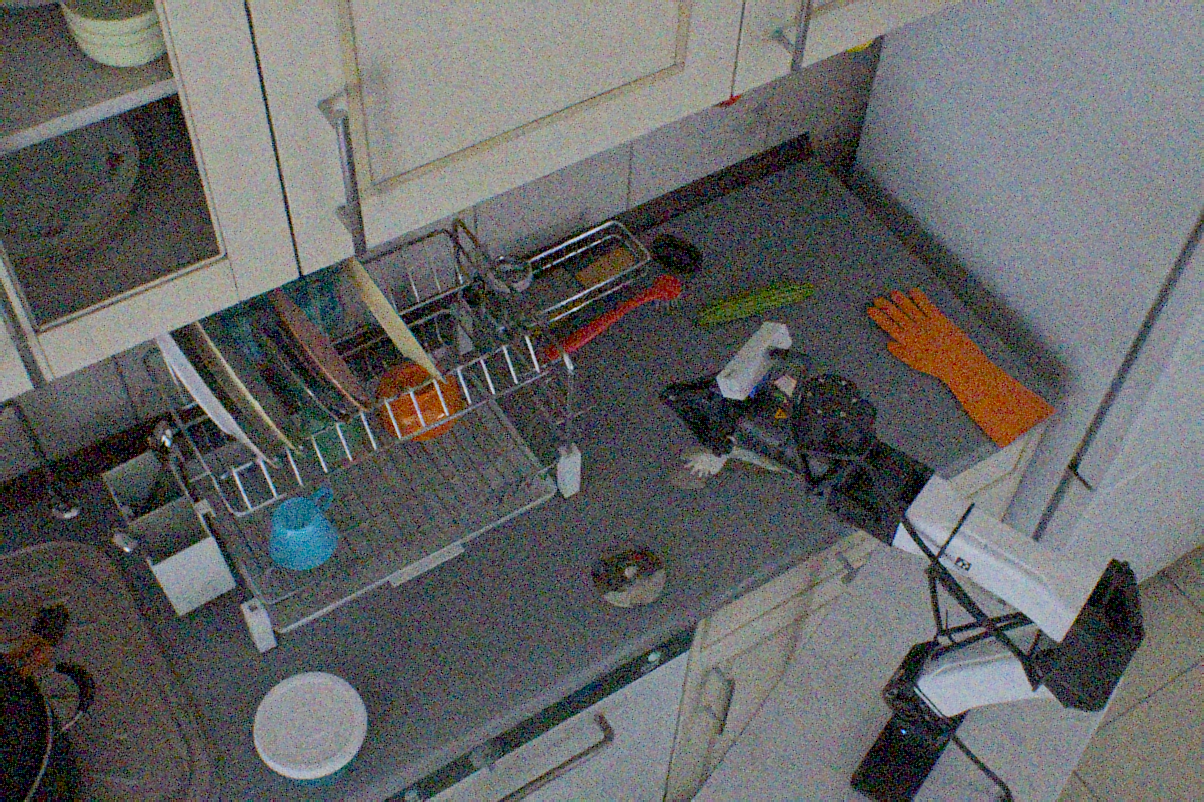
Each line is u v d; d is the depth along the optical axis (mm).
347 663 1737
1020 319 2128
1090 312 1990
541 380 2004
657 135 2073
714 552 1850
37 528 1831
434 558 1806
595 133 1460
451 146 1357
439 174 1375
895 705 1596
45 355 1260
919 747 1647
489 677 1734
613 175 2083
